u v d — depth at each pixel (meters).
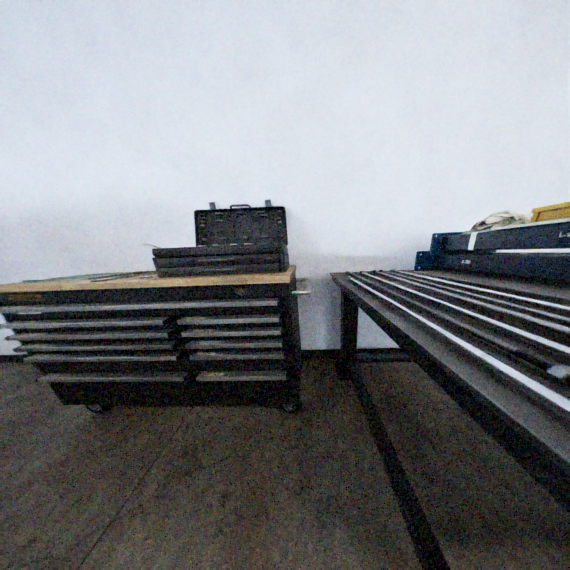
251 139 0.863
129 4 0.727
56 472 0.643
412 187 0.907
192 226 1.006
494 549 0.441
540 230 0.471
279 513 0.518
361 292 0.500
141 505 0.547
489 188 0.897
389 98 0.796
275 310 0.609
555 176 0.871
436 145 0.846
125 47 0.770
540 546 0.443
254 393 0.738
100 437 0.763
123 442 0.738
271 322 0.625
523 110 0.794
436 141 0.841
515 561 0.423
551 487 0.112
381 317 0.329
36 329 0.668
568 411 0.115
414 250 1.009
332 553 0.446
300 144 0.863
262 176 0.913
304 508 0.526
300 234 1.001
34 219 1.022
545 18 0.701
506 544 0.448
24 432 0.801
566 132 0.814
